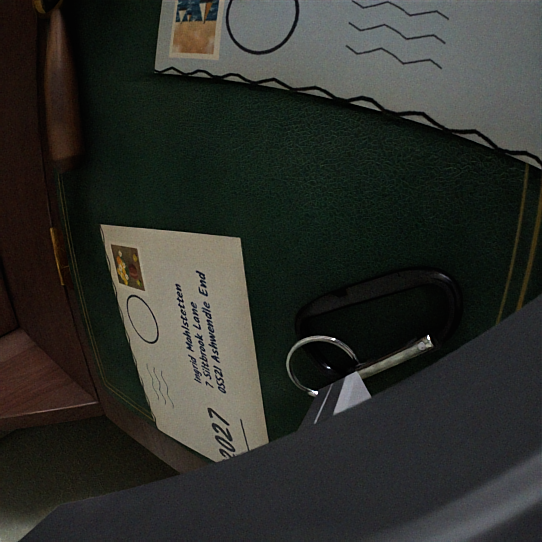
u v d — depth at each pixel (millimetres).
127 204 205
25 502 532
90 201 228
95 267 252
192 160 166
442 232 115
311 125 128
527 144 88
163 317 217
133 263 218
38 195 280
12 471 593
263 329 176
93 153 210
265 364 184
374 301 138
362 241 133
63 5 170
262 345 180
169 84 158
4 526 466
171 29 145
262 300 170
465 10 82
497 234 104
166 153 174
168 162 175
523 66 80
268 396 191
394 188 119
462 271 115
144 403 283
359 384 98
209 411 225
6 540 439
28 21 219
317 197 137
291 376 162
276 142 139
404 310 132
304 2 109
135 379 276
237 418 211
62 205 255
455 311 114
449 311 116
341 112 120
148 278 213
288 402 184
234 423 215
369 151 120
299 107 128
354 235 134
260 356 184
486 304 113
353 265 138
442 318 124
